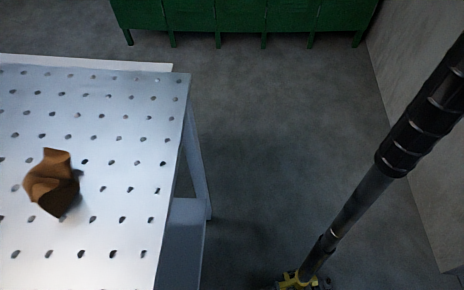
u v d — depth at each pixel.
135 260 0.471
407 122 0.331
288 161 1.455
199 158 0.907
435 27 1.245
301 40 1.913
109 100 0.642
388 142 0.372
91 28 1.995
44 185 0.487
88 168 0.557
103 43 1.922
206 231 1.284
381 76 1.666
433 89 0.292
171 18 1.711
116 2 1.659
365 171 1.423
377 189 0.434
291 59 1.827
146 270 0.463
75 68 0.691
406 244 1.253
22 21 2.023
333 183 1.392
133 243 0.485
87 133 0.598
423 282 1.184
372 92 1.674
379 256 1.229
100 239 0.490
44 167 0.536
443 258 1.182
